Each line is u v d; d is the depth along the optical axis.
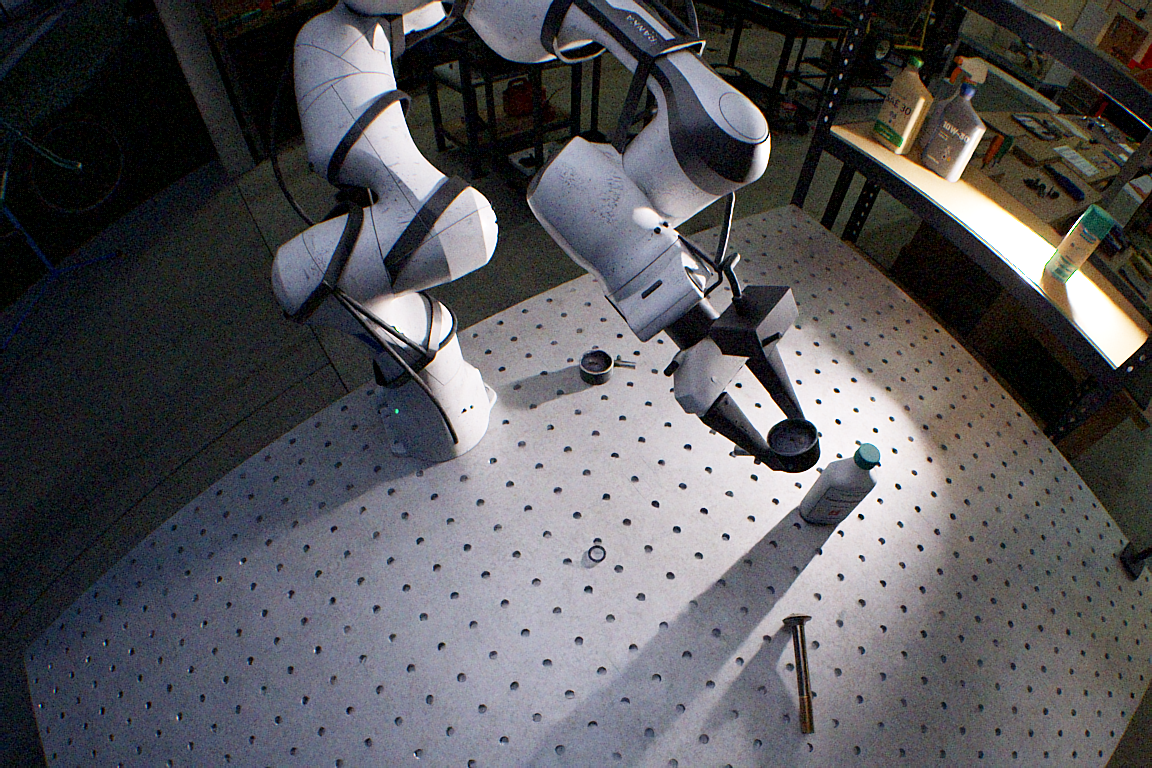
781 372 0.533
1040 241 0.949
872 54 2.315
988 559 0.833
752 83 2.831
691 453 0.825
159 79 3.095
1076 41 0.470
